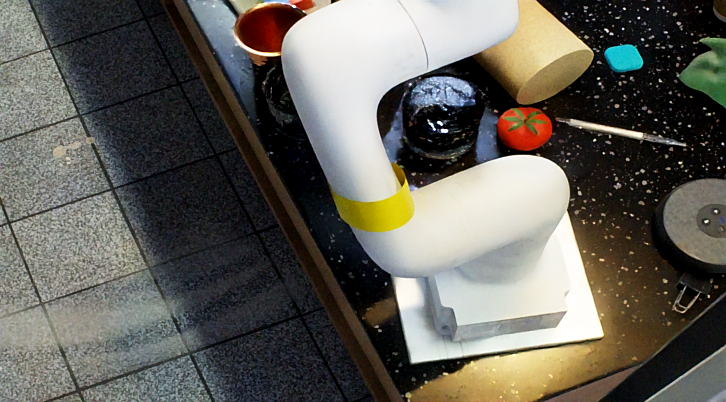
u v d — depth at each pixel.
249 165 1.992
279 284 1.945
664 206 1.128
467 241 0.848
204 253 1.973
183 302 1.930
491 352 1.081
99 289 1.942
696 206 1.128
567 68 1.174
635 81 1.237
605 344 1.095
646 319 1.107
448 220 0.842
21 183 2.041
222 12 1.286
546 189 0.859
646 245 1.144
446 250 0.845
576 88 1.233
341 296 1.730
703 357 0.520
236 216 2.006
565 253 1.128
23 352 1.888
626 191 1.173
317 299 1.931
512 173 0.860
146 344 1.895
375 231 0.817
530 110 1.174
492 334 1.061
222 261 1.966
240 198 2.025
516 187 0.854
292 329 1.906
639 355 1.089
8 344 1.895
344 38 0.732
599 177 1.181
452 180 0.868
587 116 1.216
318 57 0.733
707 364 0.423
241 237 1.989
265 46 1.240
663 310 1.111
